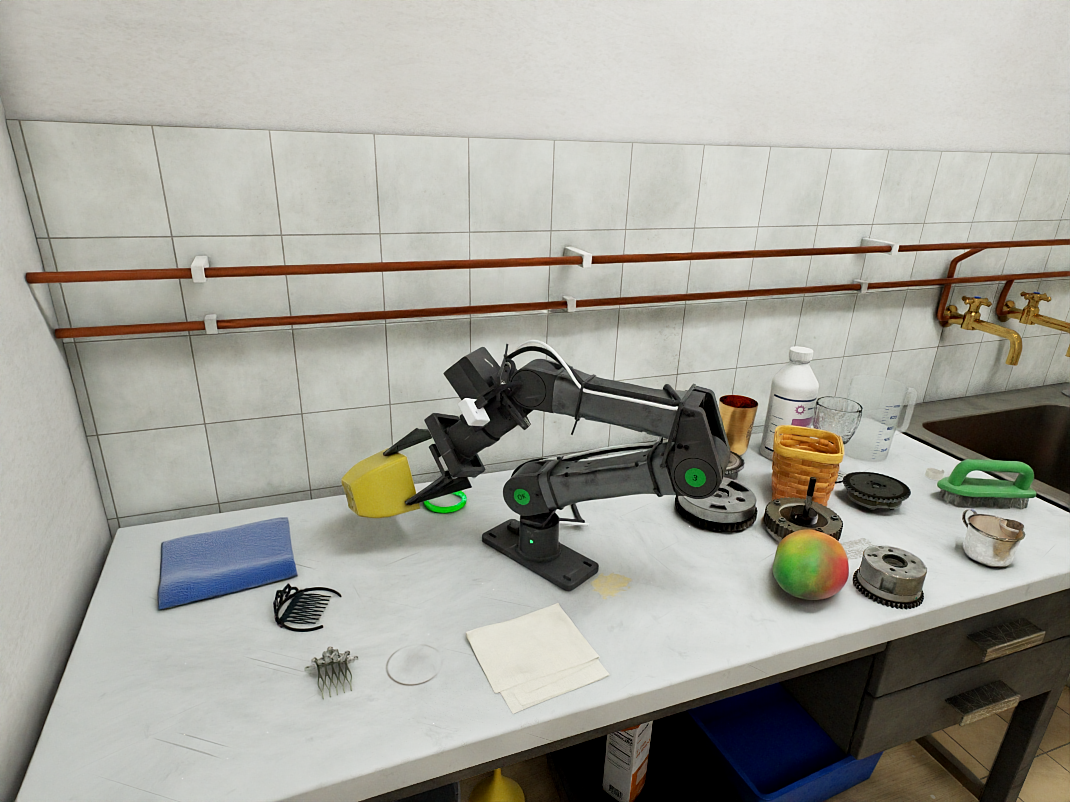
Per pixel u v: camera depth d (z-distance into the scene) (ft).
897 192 4.674
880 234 4.758
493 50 3.423
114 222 3.088
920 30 4.292
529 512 3.189
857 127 4.389
